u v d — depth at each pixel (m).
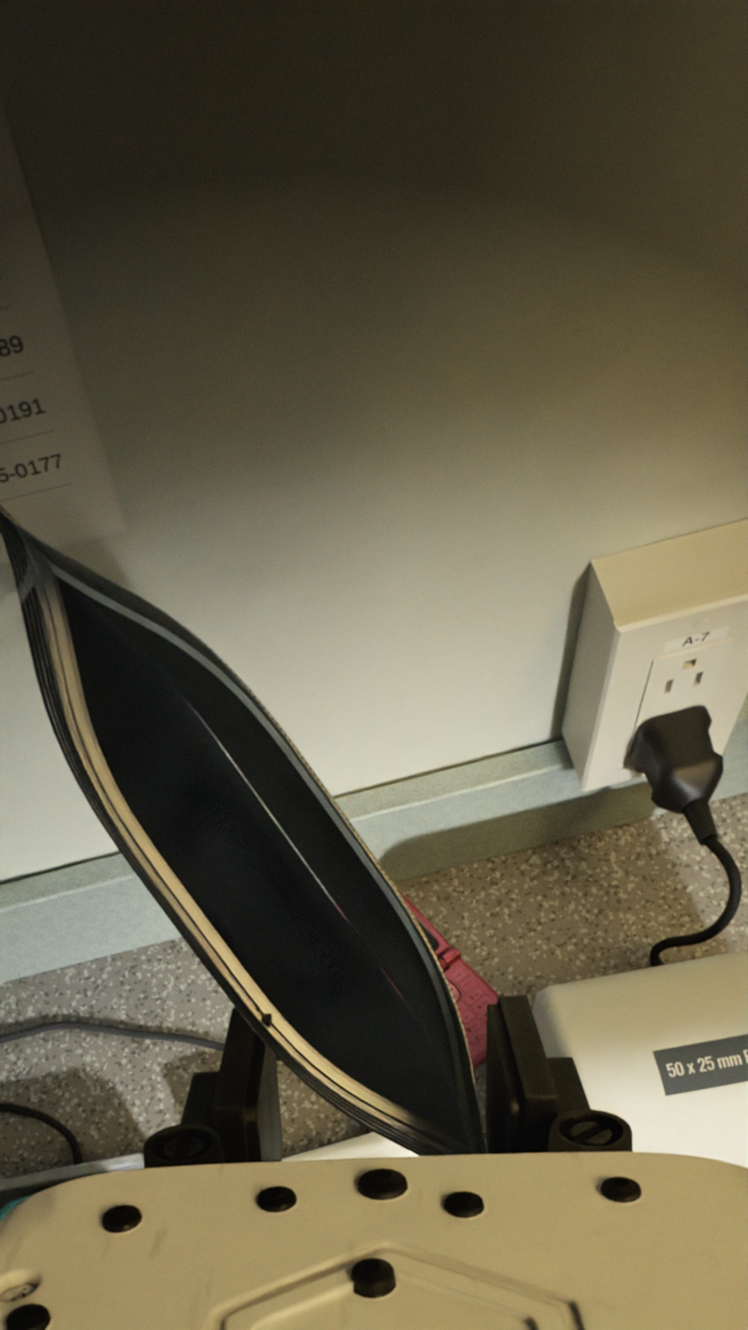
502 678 0.518
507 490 0.418
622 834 0.632
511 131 0.305
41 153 0.285
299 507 0.404
